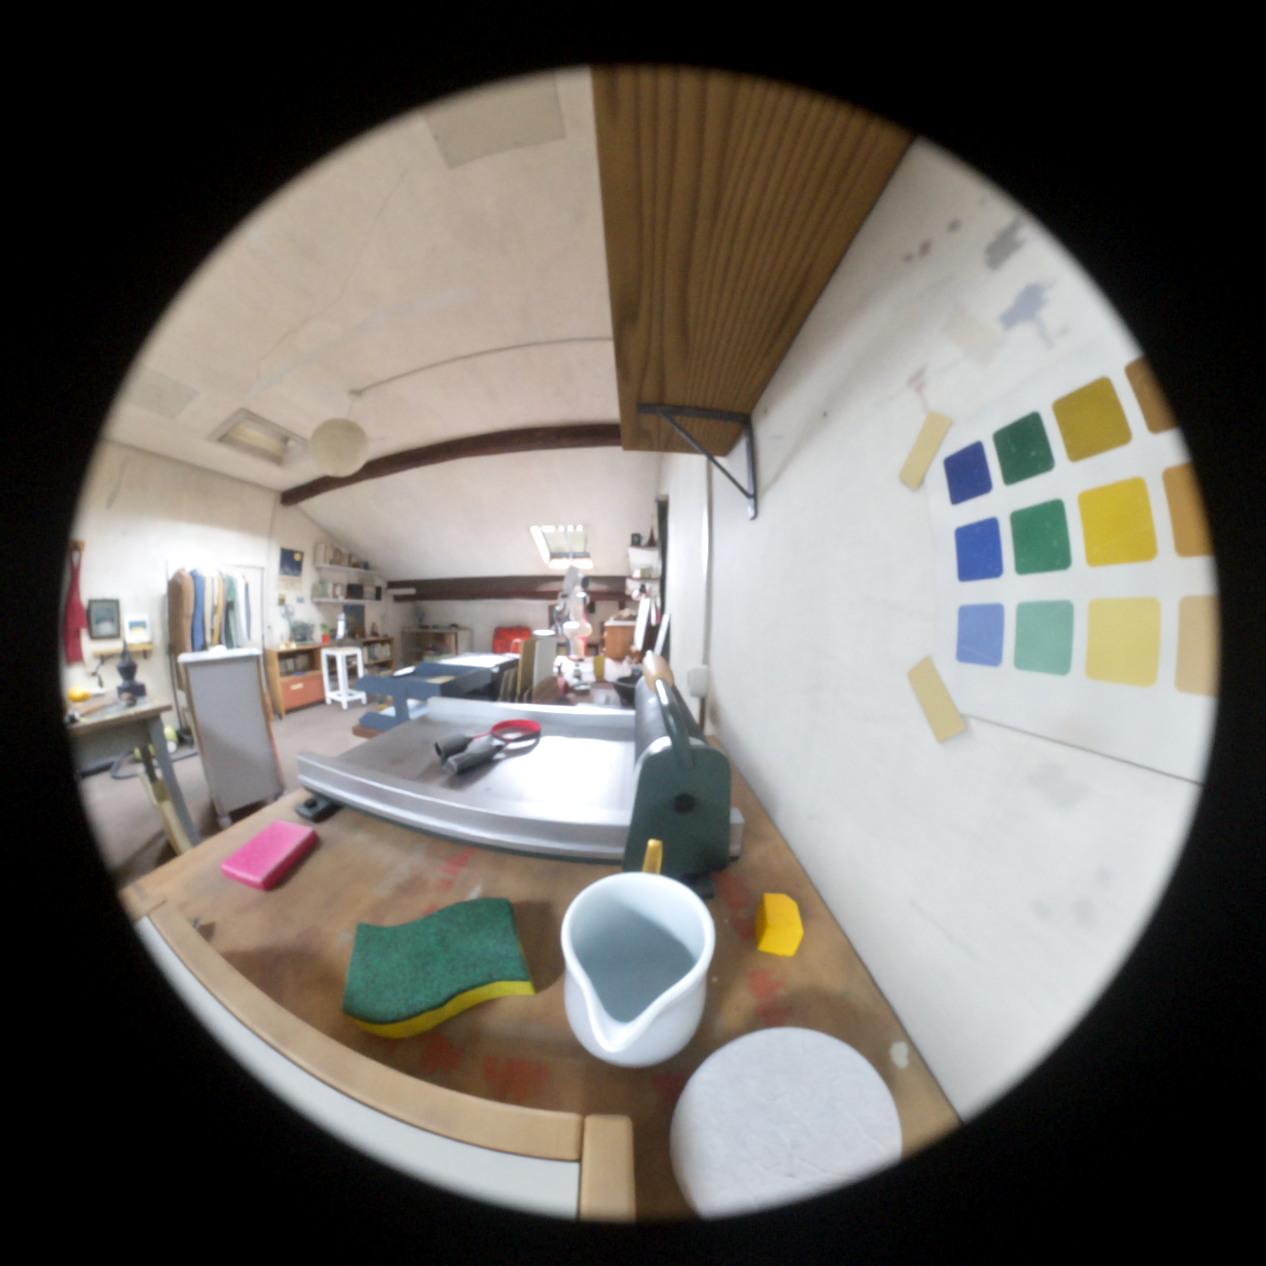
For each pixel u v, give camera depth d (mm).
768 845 240
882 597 158
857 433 159
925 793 110
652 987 109
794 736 267
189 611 842
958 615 100
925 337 77
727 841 194
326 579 2607
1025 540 62
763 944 132
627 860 194
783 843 240
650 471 2239
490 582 3798
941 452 95
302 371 687
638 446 471
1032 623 62
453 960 97
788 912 143
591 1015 51
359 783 206
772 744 314
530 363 1169
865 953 109
